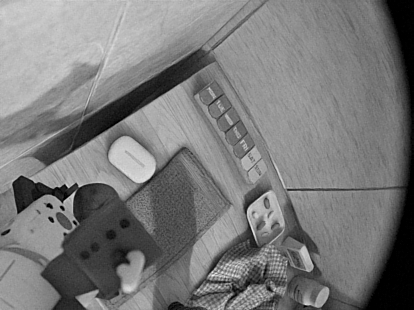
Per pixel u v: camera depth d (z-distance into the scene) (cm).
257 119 49.4
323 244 41.3
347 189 31.8
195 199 47.9
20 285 16.9
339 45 24.5
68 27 15.4
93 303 121.9
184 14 25.0
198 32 37.6
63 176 49.5
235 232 48.1
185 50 46.5
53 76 21.8
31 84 20.7
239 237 48.0
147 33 24.5
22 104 23.9
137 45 26.5
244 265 46.3
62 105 32.8
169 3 20.0
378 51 18.7
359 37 20.8
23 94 21.7
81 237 17.0
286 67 36.1
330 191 36.0
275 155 48.5
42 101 26.5
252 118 50.9
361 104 24.5
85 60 22.5
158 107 50.9
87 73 26.4
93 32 18.0
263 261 46.2
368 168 26.1
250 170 47.0
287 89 38.1
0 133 28.4
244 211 48.6
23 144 41.7
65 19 14.4
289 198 49.0
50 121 37.5
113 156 47.7
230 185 49.2
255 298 44.2
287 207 48.5
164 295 46.9
